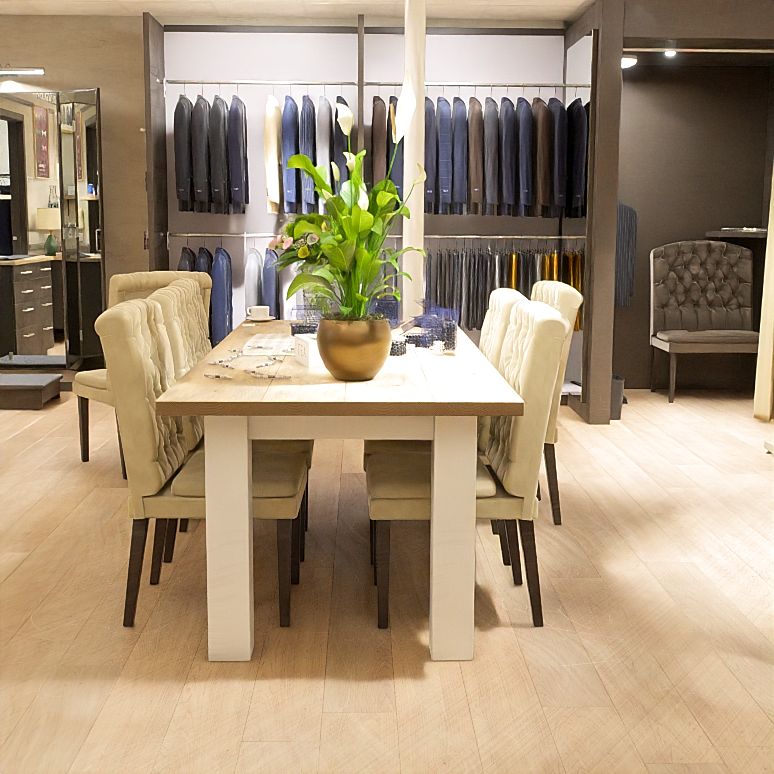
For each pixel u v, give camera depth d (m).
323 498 5.149
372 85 7.603
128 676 3.156
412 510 3.449
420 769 2.635
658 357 8.245
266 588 3.904
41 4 7.458
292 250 5.113
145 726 2.849
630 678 3.161
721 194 8.274
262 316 5.318
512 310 3.831
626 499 5.163
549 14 7.716
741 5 6.666
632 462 5.942
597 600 3.802
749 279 8.169
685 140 8.210
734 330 8.015
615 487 5.391
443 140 7.425
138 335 3.482
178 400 3.075
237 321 8.118
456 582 3.244
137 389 3.390
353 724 2.865
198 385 3.347
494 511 3.460
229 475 3.182
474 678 3.156
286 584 3.510
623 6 6.651
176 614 3.646
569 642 3.426
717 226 8.307
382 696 3.033
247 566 3.222
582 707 2.972
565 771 2.632
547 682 3.131
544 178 7.471
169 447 3.674
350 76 7.887
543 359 3.392
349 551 4.341
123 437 3.413
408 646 3.386
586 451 6.215
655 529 4.670
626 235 8.190
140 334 3.503
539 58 7.899
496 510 3.459
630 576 4.057
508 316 4.005
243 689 3.073
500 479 3.548
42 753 2.702
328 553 4.313
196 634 3.474
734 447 6.346
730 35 6.690
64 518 4.785
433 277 8.105
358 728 2.843
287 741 2.772
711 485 5.442
